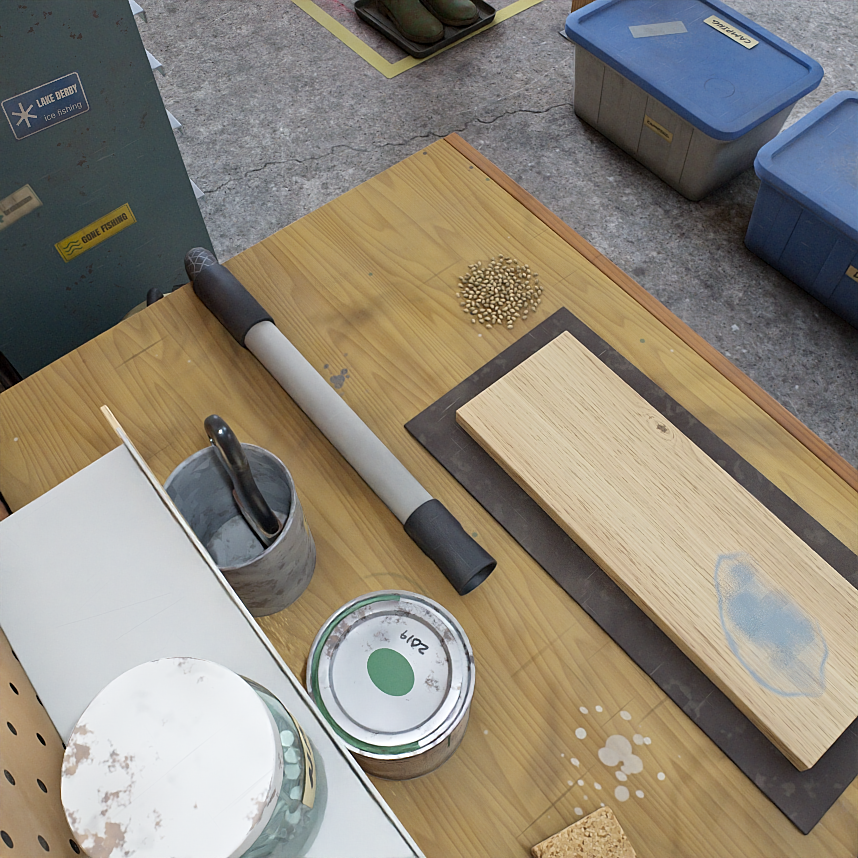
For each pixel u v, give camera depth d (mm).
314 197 2134
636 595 651
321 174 2176
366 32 2479
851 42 2436
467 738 618
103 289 1562
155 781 236
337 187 2151
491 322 810
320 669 524
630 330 803
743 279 1979
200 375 784
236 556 690
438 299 825
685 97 1894
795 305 1938
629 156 2193
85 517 392
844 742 606
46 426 759
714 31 2031
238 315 770
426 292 830
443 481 725
